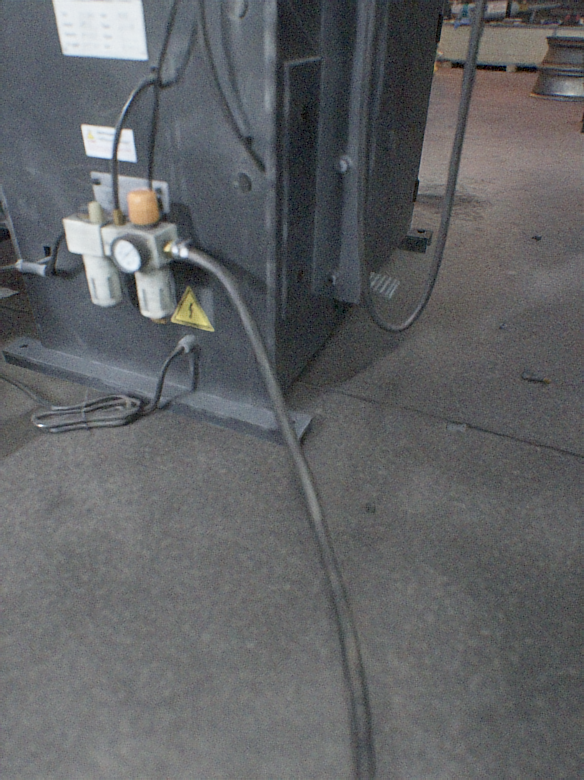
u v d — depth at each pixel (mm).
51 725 487
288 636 560
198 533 665
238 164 634
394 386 926
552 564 638
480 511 702
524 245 1478
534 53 5050
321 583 611
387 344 1039
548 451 799
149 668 530
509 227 1595
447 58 5336
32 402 871
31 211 799
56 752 470
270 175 625
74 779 454
